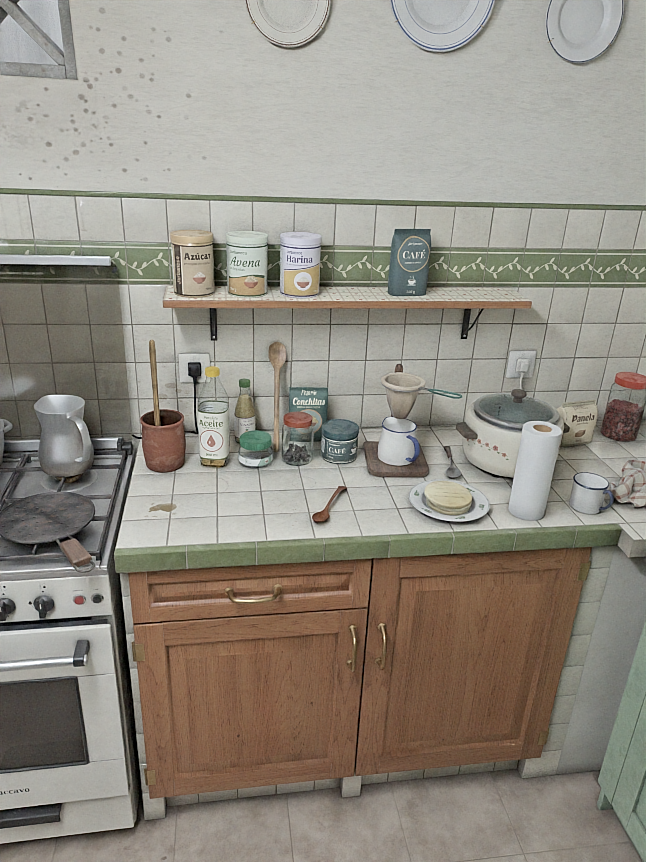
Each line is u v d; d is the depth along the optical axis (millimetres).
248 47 1596
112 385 1885
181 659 1609
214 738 1732
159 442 1710
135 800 1801
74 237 1707
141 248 1741
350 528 1559
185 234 1656
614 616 1789
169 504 1618
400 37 1634
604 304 2003
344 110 1684
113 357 1851
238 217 1744
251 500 1651
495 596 1669
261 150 1694
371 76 1660
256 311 1856
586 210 1874
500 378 2057
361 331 1926
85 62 1561
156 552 1447
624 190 1876
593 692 1903
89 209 1684
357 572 1573
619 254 1943
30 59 4367
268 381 1949
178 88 1610
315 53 1622
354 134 1710
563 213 1868
